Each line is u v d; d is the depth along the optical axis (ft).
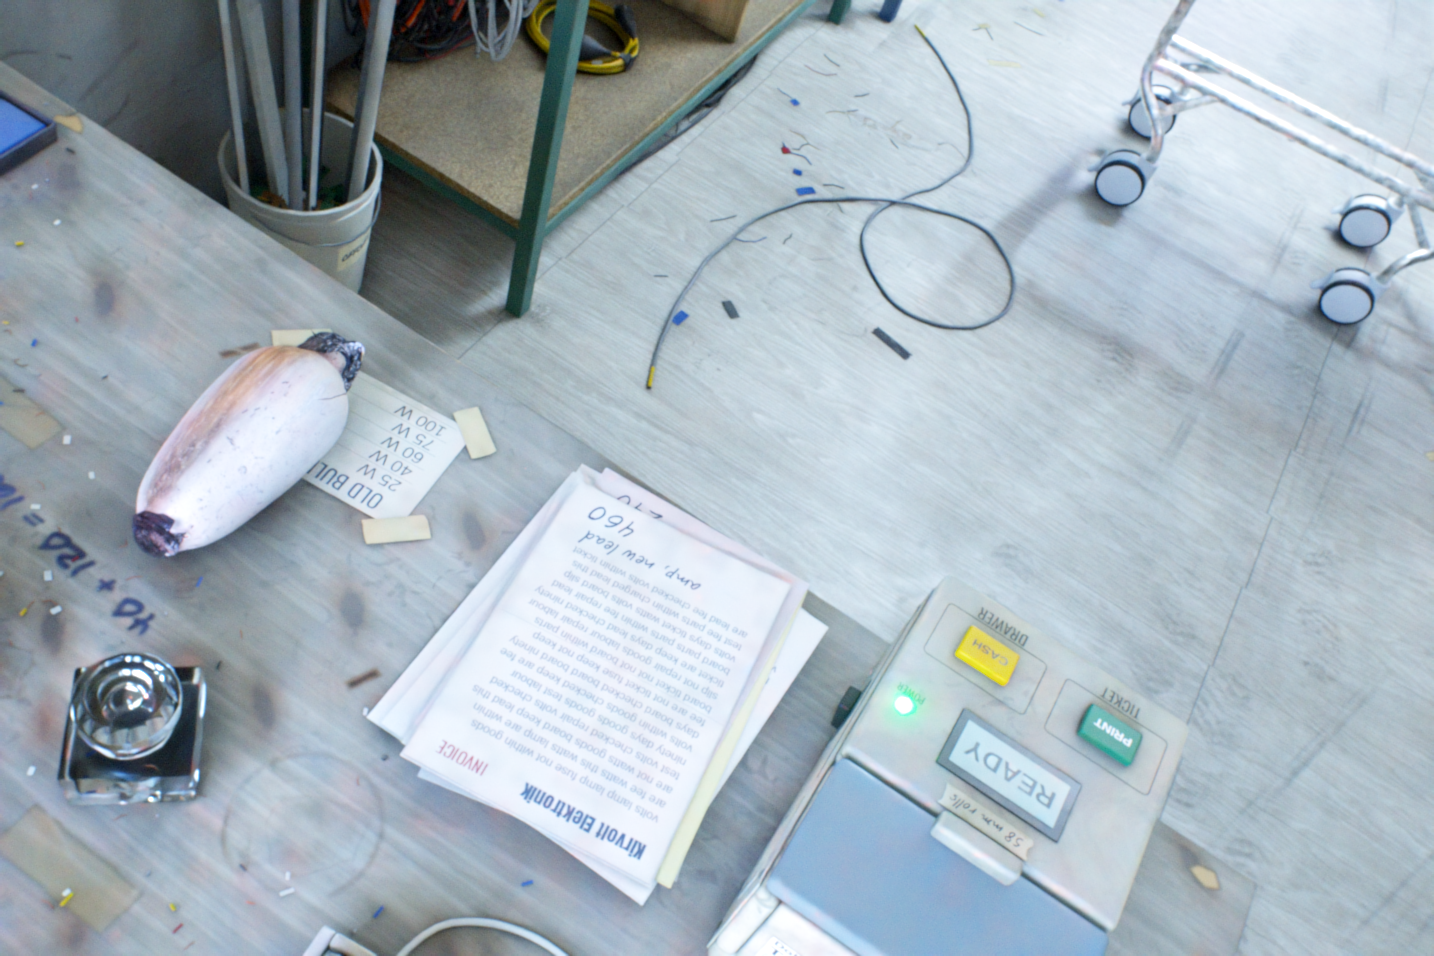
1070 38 10.234
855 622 2.684
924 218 8.476
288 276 2.869
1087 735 2.129
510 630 2.407
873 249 8.173
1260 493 7.704
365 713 2.309
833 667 2.607
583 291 7.362
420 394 2.764
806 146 8.627
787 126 8.706
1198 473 7.679
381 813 2.220
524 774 2.249
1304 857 6.284
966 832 1.950
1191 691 6.714
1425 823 6.574
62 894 2.027
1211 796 6.363
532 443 2.758
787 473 6.931
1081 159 9.293
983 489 7.197
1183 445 7.790
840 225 8.234
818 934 1.896
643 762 2.314
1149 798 2.108
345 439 2.648
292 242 6.262
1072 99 9.726
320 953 1.982
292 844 2.154
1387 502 7.923
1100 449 7.602
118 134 5.994
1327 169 9.998
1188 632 6.942
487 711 2.302
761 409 7.156
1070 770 2.104
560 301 7.274
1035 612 6.776
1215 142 9.845
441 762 2.225
